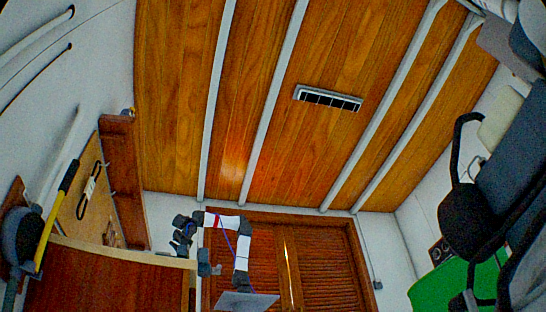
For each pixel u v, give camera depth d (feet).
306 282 6.995
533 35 0.680
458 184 1.403
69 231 2.730
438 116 6.239
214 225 4.601
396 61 5.135
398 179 7.926
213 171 7.078
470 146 6.153
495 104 1.330
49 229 1.732
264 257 7.260
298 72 5.272
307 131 6.372
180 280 2.317
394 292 6.891
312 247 7.844
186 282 2.320
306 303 6.481
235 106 5.738
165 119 5.791
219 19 4.352
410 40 4.771
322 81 5.449
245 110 5.832
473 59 4.990
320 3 4.252
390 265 7.581
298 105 5.842
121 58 4.002
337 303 6.672
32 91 1.700
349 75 5.369
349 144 6.754
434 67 5.214
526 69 2.339
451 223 1.267
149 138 6.117
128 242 5.750
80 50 2.478
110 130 3.682
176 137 6.187
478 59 4.976
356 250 7.746
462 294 0.828
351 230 8.230
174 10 4.104
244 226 4.603
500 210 1.192
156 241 6.415
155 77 5.027
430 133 6.653
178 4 4.034
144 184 7.240
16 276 1.282
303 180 7.587
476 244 1.135
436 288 3.221
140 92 5.220
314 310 6.426
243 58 4.972
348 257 7.818
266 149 6.678
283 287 6.684
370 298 6.598
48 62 1.855
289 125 6.212
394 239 8.382
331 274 7.275
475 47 4.749
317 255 7.696
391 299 6.703
